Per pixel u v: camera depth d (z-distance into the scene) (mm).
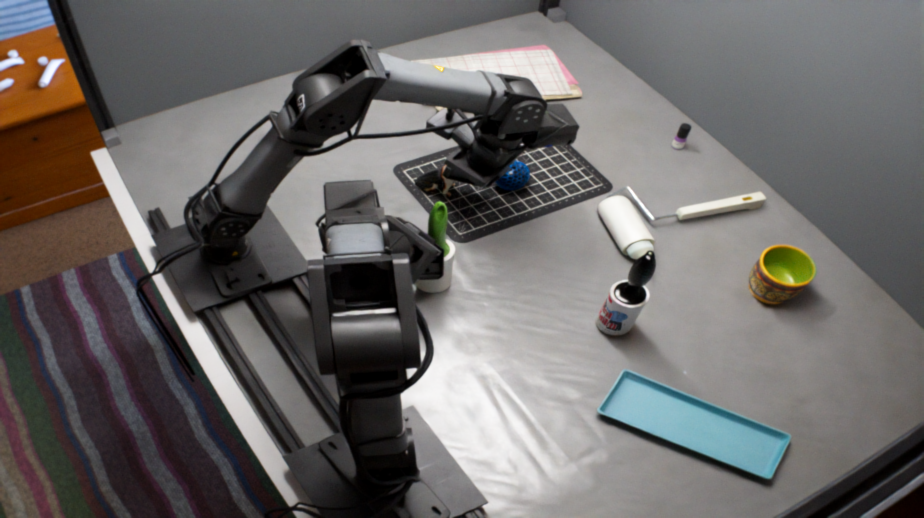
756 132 1392
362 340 709
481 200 1363
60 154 2124
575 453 1092
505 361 1177
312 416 1102
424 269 1093
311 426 1092
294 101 1004
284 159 1038
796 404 1157
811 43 1174
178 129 1432
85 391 1949
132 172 1361
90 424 1893
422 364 775
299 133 995
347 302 751
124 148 1396
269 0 1355
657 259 1312
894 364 1209
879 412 1153
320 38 1499
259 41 1431
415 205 1351
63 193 2262
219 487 1824
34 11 2171
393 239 1060
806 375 1189
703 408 1138
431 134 1458
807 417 1144
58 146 2094
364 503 941
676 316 1244
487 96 1035
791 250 1243
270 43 1448
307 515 1013
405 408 1092
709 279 1293
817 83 1209
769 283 1212
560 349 1196
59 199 2264
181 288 1188
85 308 2105
